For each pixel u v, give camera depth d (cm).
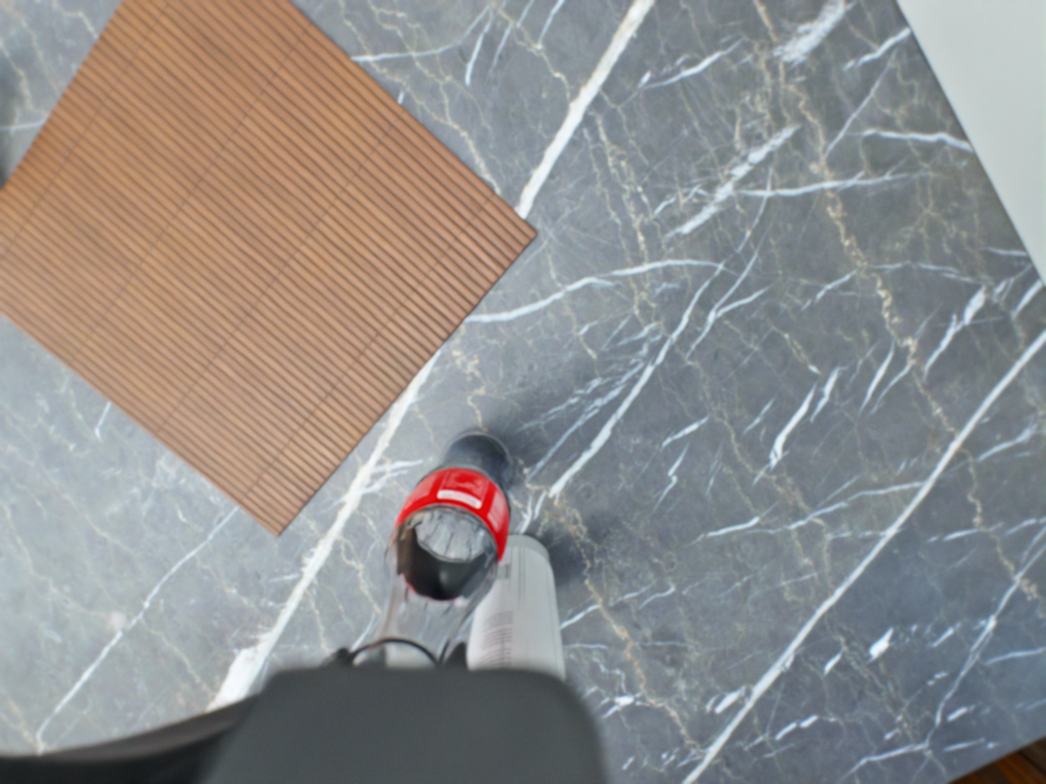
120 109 22.9
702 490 25.3
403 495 26.0
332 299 24.0
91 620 28.0
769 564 25.8
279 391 24.9
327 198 23.2
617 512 25.6
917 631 26.1
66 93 22.9
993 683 26.4
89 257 24.1
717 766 28.0
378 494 26.0
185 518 26.7
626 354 24.3
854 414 24.3
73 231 23.9
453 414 25.1
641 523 25.7
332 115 22.6
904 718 27.0
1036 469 24.4
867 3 21.3
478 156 23.0
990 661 26.2
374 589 27.0
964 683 26.5
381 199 23.1
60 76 23.2
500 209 23.0
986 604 25.7
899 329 23.5
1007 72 19.2
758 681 27.0
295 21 22.0
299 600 27.3
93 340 24.8
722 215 23.0
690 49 21.9
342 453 25.3
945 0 19.6
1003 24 18.4
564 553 26.2
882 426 24.3
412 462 25.7
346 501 26.2
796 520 25.3
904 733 27.1
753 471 25.0
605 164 22.8
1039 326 23.2
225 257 23.9
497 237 23.2
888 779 27.6
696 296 23.6
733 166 22.6
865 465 24.7
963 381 23.8
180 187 23.4
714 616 26.4
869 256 23.0
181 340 24.6
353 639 27.5
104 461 26.4
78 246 24.1
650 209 23.1
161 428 25.5
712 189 22.8
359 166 22.9
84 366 25.1
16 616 28.2
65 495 26.8
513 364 24.6
